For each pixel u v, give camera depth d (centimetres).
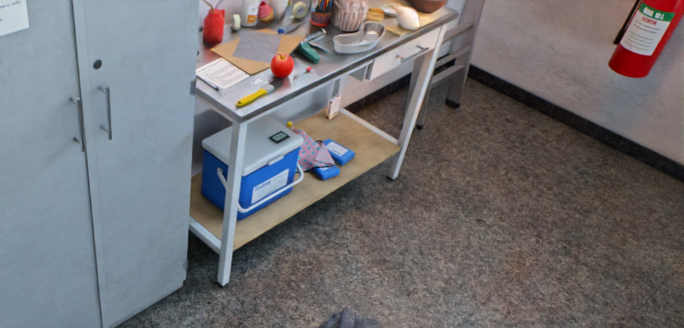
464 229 303.5
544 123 363.9
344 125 324.4
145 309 267.2
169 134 212.2
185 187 234.2
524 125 362.2
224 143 266.4
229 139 268.4
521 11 356.1
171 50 191.5
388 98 378.4
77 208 204.3
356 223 304.9
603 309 271.6
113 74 182.5
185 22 188.8
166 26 185.0
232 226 252.7
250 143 266.8
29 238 198.2
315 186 291.7
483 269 286.1
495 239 299.3
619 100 337.7
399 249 293.7
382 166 334.7
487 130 358.3
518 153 344.4
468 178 329.3
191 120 215.2
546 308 271.4
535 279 282.6
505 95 382.9
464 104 375.6
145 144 207.5
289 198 285.7
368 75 256.1
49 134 180.1
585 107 352.2
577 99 353.6
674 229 306.1
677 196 322.6
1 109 165.5
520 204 316.4
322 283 278.7
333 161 298.2
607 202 318.6
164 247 247.3
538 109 371.3
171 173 224.4
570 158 342.3
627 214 312.8
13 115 168.9
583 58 342.2
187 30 191.1
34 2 154.4
